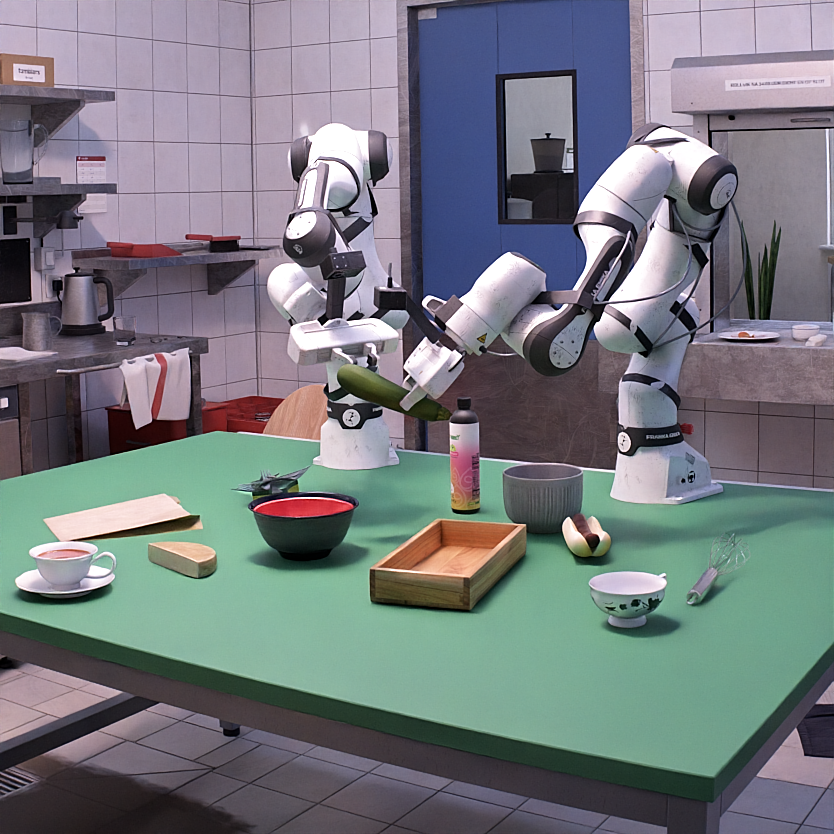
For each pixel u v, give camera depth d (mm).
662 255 2404
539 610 1833
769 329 4640
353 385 2200
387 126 5306
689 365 4125
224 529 2318
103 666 1738
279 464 2883
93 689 3605
